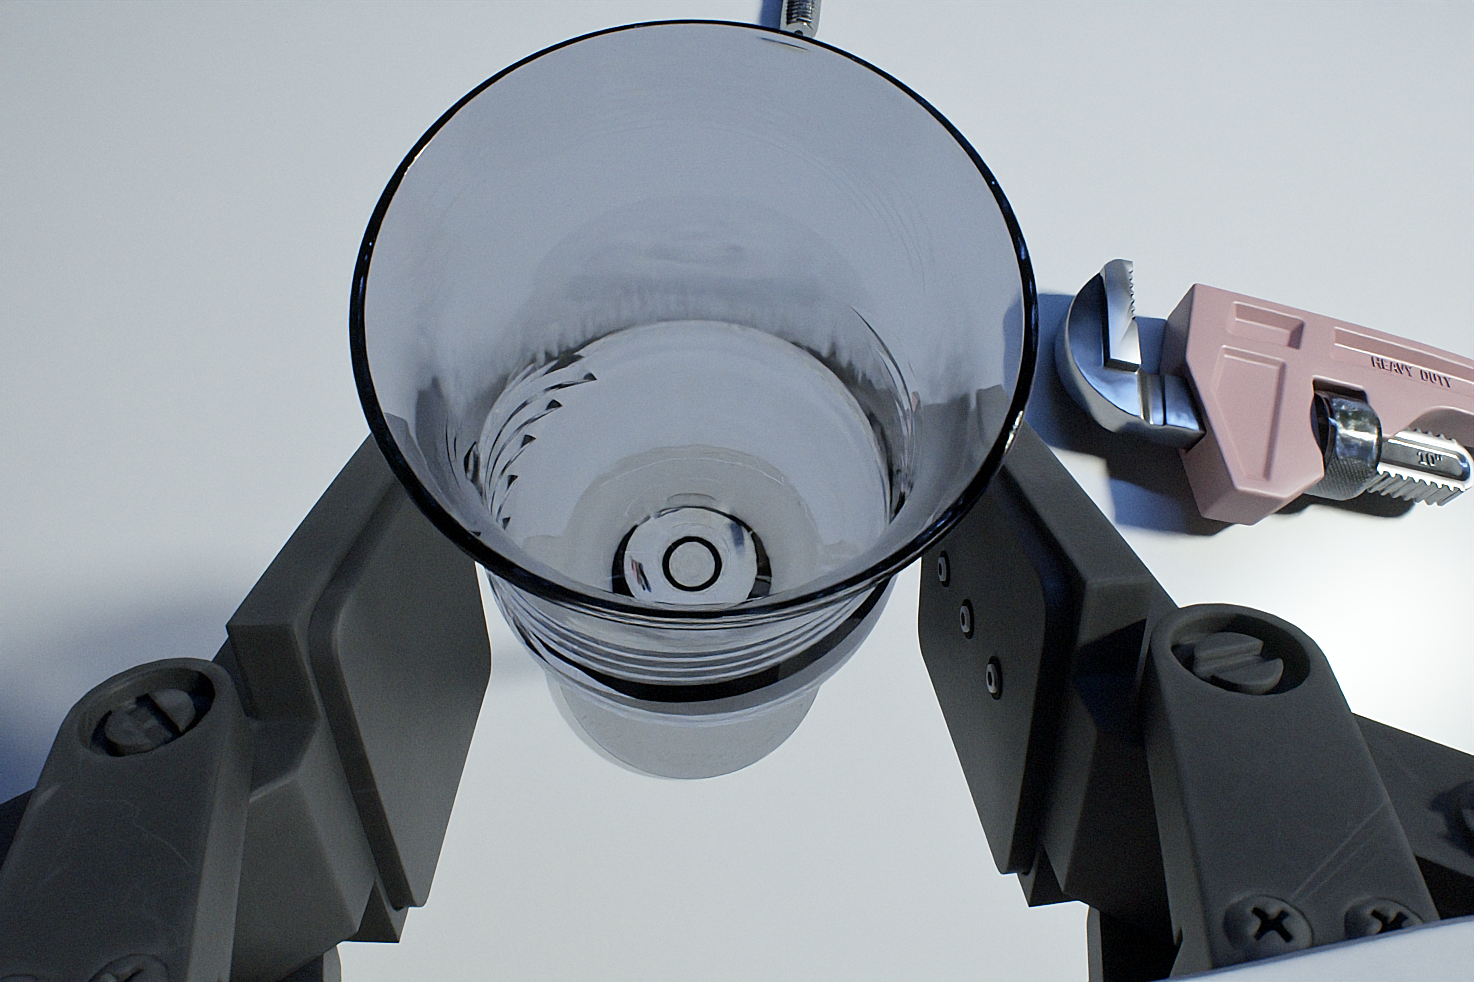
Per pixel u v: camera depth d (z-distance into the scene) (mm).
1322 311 277
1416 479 237
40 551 228
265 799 57
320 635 63
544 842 215
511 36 290
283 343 251
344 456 242
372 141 274
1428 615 246
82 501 233
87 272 255
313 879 61
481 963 205
